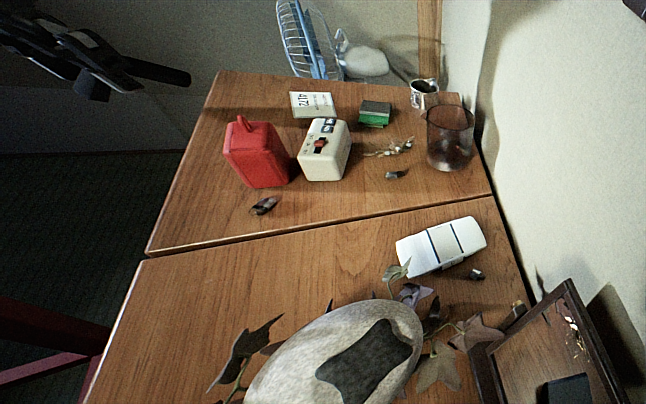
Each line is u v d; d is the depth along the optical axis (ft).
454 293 1.419
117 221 2.392
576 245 1.183
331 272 1.232
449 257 1.455
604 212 0.996
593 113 0.990
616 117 0.892
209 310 0.991
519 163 1.626
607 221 0.987
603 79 0.926
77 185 2.418
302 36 2.070
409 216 1.573
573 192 1.159
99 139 2.547
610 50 0.884
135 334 0.884
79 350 1.548
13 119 2.204
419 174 1.789
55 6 1.929
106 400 0.790
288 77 1.797
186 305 0.973
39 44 0.971
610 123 0.920
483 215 1.818
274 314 1.062
